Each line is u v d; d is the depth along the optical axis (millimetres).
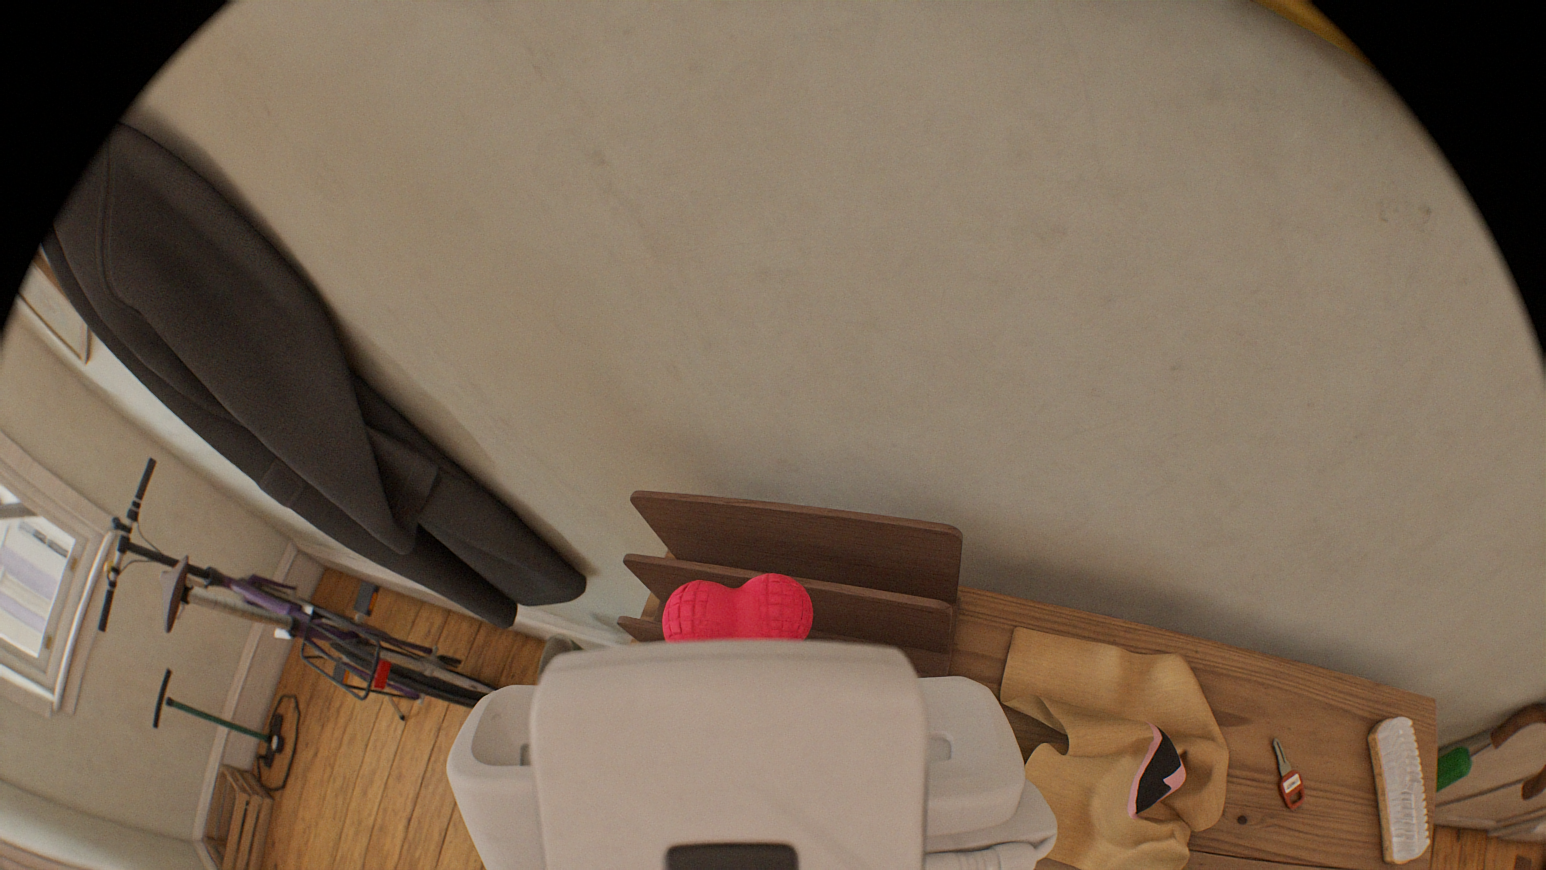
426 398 474
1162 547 344
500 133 192
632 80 161
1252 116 88
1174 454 264
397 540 545
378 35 122
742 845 85
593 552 759
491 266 290
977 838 158
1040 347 243
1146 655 380
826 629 442
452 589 742
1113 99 114
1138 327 204
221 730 1580
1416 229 71
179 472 1267
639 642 500
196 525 1389
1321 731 309
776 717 83
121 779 1093
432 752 1481
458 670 1568
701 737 83
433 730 1510
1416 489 170
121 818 1069
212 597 788
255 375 331
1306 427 194
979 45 116
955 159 167
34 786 663
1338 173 82
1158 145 122
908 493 408
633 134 190
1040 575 446
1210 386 211
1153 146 124
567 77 160
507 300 320
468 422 502
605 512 617
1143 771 287
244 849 1445
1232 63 74
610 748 83
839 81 148
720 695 83
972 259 211
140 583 1178
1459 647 232
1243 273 149
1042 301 217
